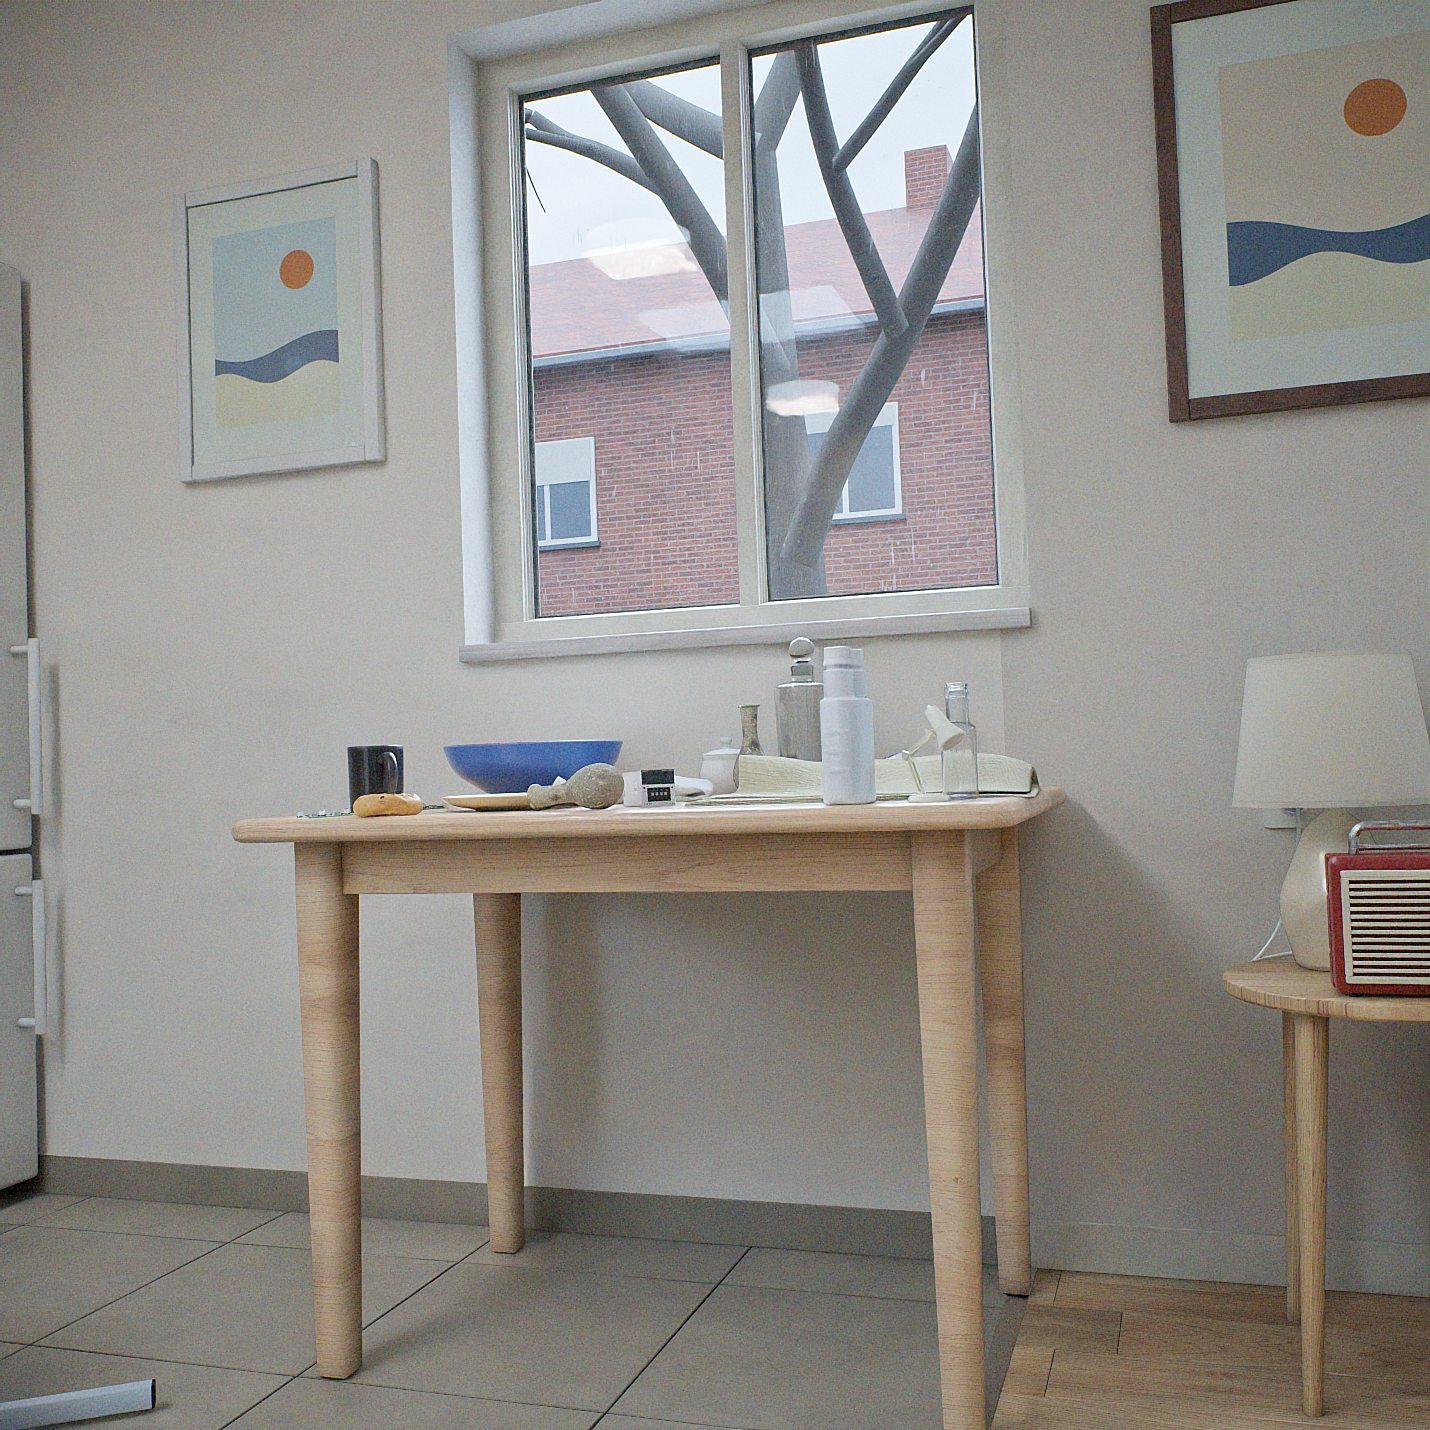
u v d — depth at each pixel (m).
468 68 2.693
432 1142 2.577
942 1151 1.656
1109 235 2.236
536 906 2.522
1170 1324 1.996
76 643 2.852
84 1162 2.811
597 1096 2.478
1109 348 2.233
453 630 2.586
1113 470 2.227
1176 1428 1.691
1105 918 2.216
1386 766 1.822
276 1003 2.687
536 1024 2.517
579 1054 2.490
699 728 2.433
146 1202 2.754
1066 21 2.264
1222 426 2.177
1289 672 1.880
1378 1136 2.089
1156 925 2.192
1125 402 2.223
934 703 2.307
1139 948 2.200
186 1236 2.539
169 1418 1.814
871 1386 1.833
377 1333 2.066
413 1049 2.594
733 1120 2.400
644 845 1.796
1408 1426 1.675
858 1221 2.322
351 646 2.652
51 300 2.890
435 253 2.614
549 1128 2.505
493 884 1.862
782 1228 2.362
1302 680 1.866
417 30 2.635
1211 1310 2.041
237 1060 2.712
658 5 2.543
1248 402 2.143
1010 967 2.125
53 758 2.864
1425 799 1.831
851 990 2.341
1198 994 2.171
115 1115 2.798
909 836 1.691
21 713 2.826
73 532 2.860
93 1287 2.298
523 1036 2.525
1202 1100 2.166
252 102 2.747
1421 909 1.661
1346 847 1.891
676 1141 2.431
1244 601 2.162
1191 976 2.175
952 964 1.654
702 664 2.434
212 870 2.739
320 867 1.923
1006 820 1.584
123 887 2.803
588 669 2.500
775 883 1.741
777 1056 2.378
